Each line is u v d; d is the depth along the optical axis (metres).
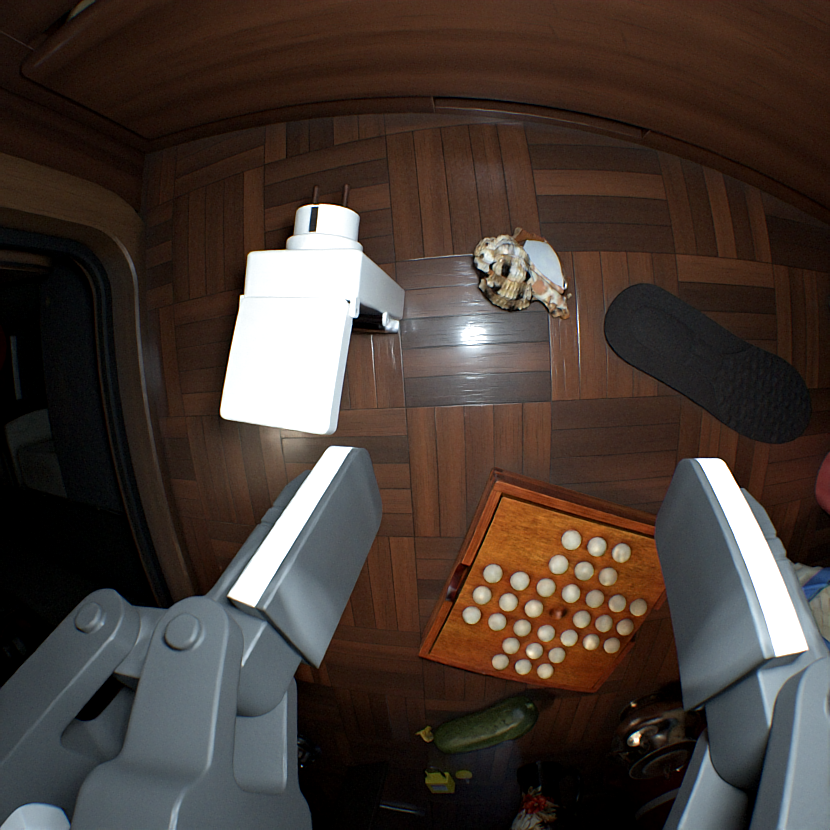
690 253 0.225
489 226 0.256
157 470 0.343
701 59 0.094
